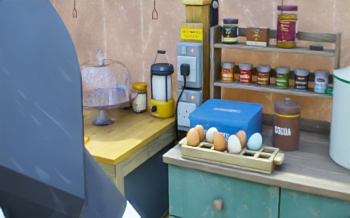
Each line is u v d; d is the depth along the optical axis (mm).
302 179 1237
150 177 1741
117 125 1729
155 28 1951
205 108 1587
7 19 184
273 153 1322
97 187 199
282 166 1327
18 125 159
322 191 1186
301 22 1627
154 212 1800
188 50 1677
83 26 2154
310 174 1267
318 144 1492
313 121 1603
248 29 1605
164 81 1779
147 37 1981
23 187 150
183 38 1722
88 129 1688
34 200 153
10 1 192
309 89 1565
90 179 198
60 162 167
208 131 1417
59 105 183
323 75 1491
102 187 203
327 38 1519
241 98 1815
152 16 1932
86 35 2156
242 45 1612
